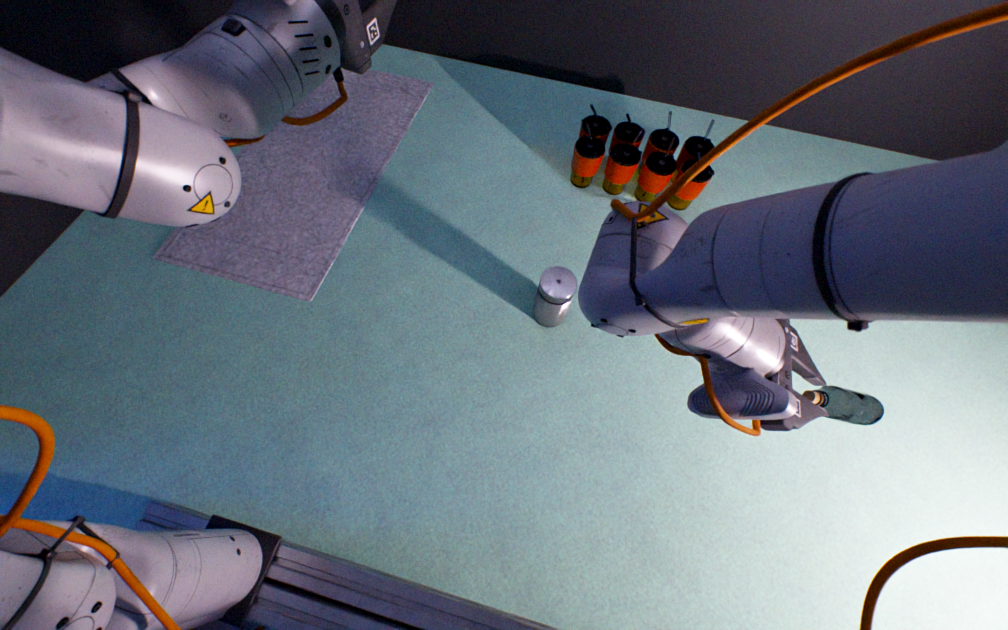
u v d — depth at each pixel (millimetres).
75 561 286
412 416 679
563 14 956
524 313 775
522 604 569
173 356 709
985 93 872
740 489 648
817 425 700
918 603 588
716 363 374
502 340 748
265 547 547
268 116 309
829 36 859
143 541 377
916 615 582
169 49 924
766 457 672
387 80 1062
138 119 225
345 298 774
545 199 905
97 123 210
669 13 899
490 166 944
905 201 159
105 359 702
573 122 1024
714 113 1060
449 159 949
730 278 224
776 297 209
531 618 562
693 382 726
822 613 578
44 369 690
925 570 608
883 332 788
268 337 732
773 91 978
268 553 544
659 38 946
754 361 366
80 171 211
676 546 609
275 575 539
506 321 766
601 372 728
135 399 674
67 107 200
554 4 943
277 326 742
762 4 843
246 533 543
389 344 735
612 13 927
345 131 971
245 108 294
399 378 708
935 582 601
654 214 302
